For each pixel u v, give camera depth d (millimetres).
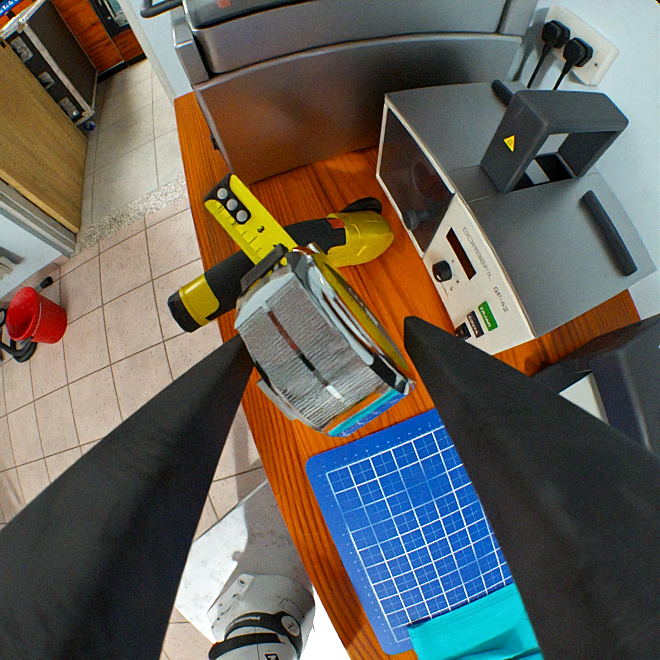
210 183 430
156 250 1320
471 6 207
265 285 82
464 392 58
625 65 199
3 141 793
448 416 67
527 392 52
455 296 322
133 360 1208
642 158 253
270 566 473
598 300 210
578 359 287
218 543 486
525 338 223
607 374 229
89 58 1476
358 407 85
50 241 1199
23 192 967
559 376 321
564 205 231
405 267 383
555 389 318
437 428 336
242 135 320
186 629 931
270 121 315
